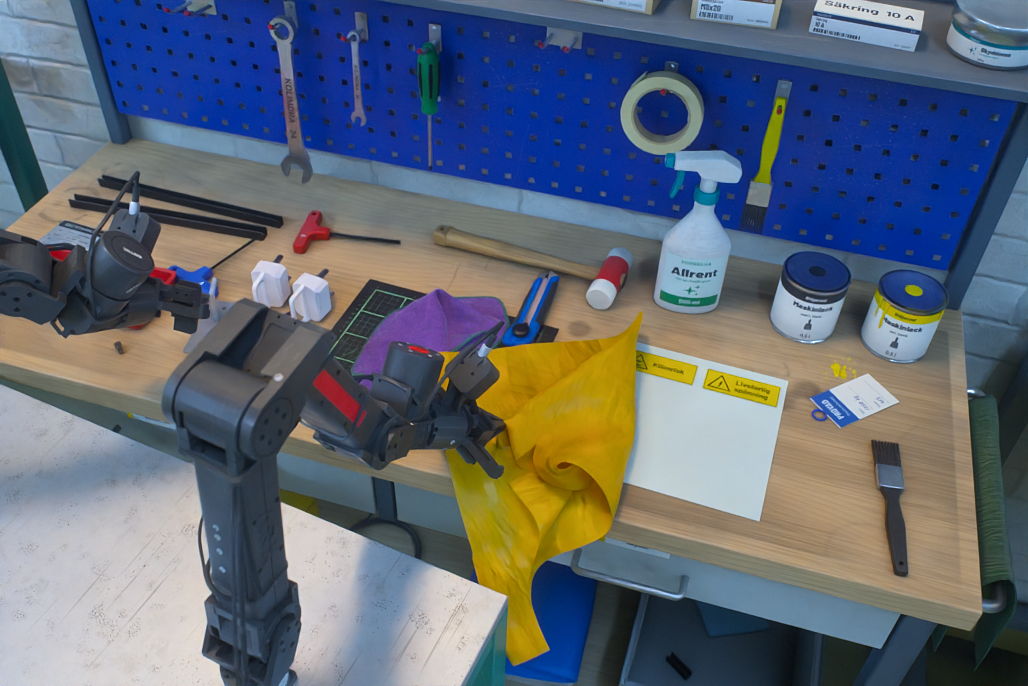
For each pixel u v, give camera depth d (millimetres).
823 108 1274
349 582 1051
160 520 1104
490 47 1358
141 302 1070
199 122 1607
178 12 1473
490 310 1387
